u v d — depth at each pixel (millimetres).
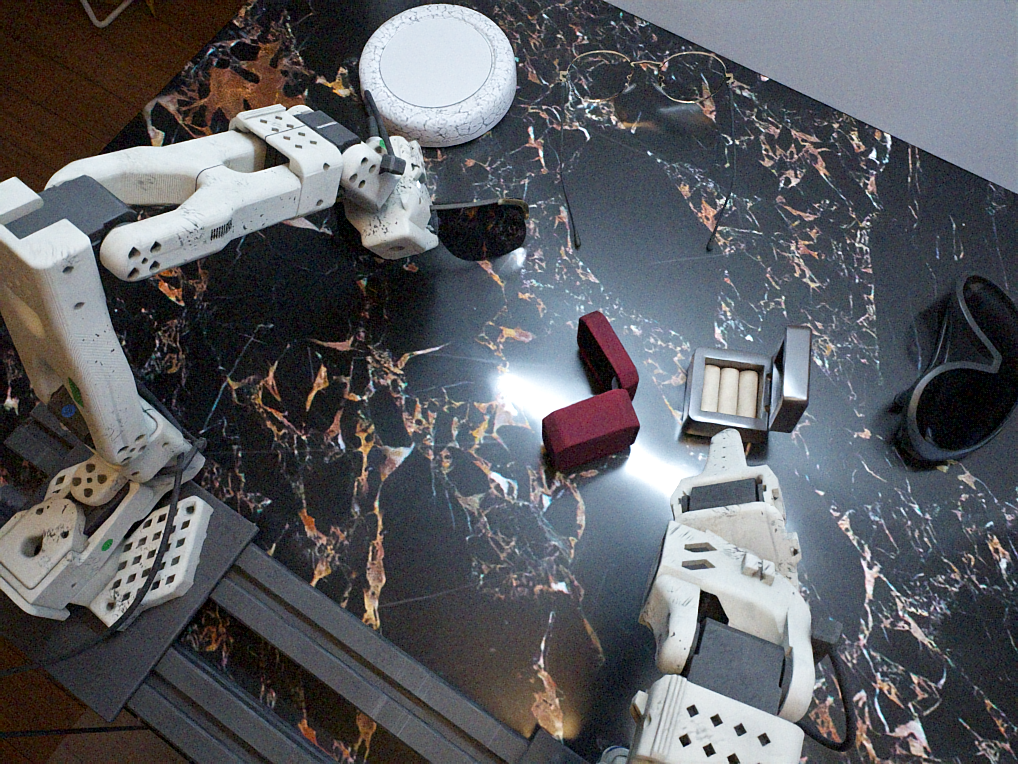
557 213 647
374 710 483
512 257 634
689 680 288
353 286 630
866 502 557
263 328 620
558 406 589
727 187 650
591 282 624
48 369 400
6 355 619
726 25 668
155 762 1255
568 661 527
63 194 339
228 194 374
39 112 1710
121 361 371
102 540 462
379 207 472
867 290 614
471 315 618
